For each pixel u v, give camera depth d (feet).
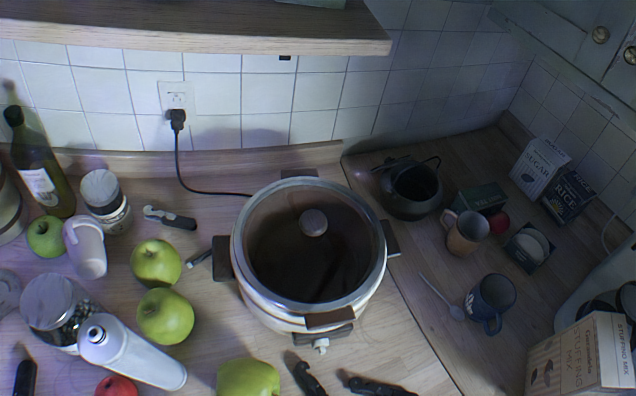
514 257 2.032
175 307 0.844
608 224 2.186
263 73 1.849
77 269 0.696
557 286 1.847
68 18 0.630
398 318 1.428
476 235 2.097
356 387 0.938
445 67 2.729
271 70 1.866
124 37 0.733
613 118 2.616
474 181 2.770
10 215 0.665
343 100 2.289
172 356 0.728
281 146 2.162
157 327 0.714
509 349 1.336
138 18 0.802
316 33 1.158
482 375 1.153
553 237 2.316
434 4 2.337
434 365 1.180
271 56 1.827
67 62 1.102
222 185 1.849
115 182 1.147
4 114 0.703
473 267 1.912
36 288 0.426
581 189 2.416
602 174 2.604
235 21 1.025
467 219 2.133
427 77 2.658
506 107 3.653
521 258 1.985
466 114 3.253
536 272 1.953
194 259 1.273
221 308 1.100
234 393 0.626
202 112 1.706
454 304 1.602
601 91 1.770
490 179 2.847
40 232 0.726
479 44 2.823
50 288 0.465
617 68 1.703
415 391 1.008
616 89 1.692
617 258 1.696
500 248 2.121
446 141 3.204
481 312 1.442
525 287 1.813
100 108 1.294
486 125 3.646
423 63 2.555
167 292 0.890
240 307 1.158
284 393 0.811
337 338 1.204
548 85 3.260
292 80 1.980
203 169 1.811
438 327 1.425
